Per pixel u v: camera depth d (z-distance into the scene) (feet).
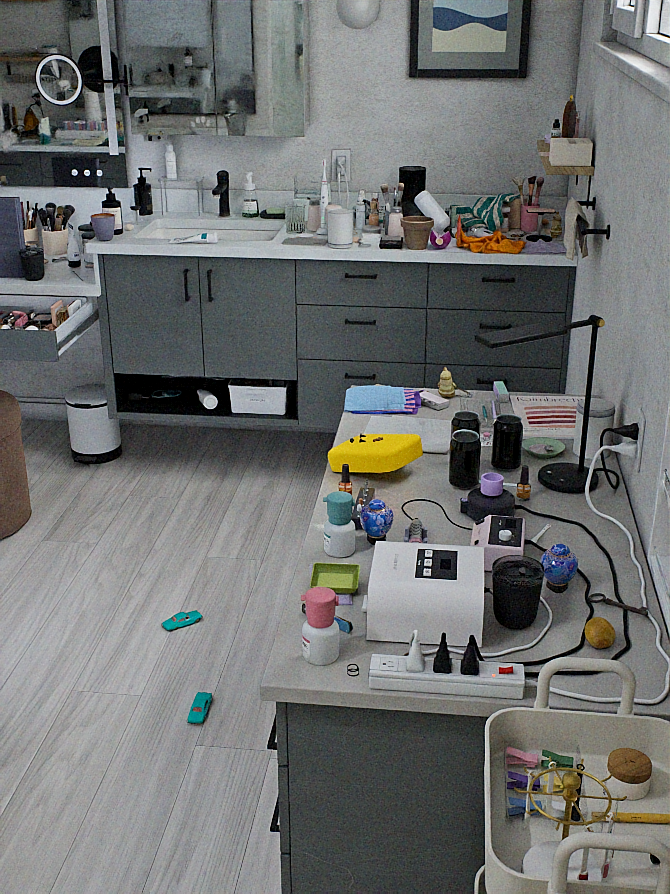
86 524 12.410
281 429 14.916
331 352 12.484
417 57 12.712
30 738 8.948
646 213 7.356
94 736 8.969
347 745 5.712
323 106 13.143
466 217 13.155
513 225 12.854
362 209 12.781
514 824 4.771
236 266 12.203
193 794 8.334
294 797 5.899
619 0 9.986
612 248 8.960
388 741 5.669
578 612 6.164
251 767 8.615
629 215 8.115
